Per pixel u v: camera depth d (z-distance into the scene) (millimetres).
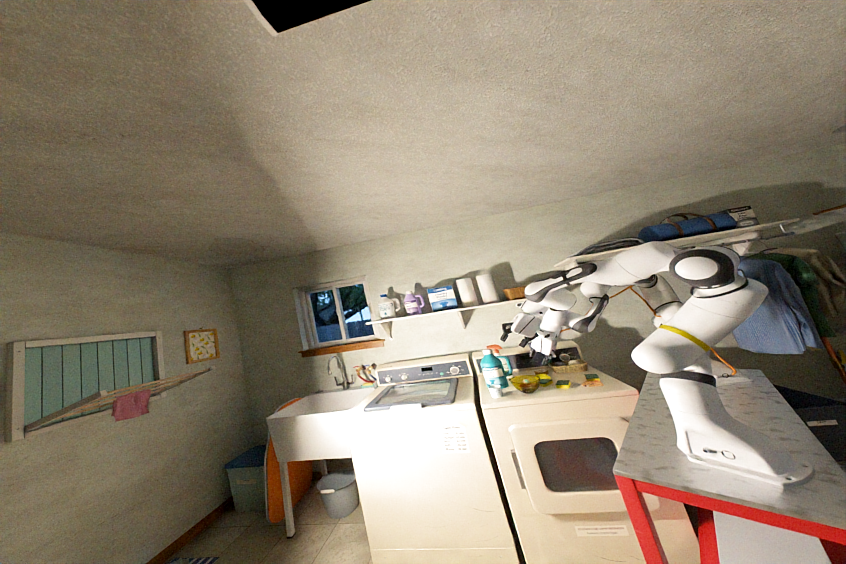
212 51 677
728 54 936
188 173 1129
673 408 744
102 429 1495
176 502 1714
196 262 2301
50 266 1485
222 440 2097
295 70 758
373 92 870
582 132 1266
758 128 1481
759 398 956
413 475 1343
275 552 1518
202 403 2035
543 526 1197
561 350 1795
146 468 1623
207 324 2254
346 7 587
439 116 1021
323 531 1621
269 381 2396
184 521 1724
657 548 648
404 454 1364
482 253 2213
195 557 1571
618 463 723
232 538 1679
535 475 1199
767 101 1244
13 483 1187
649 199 2041
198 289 2267
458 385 1697
